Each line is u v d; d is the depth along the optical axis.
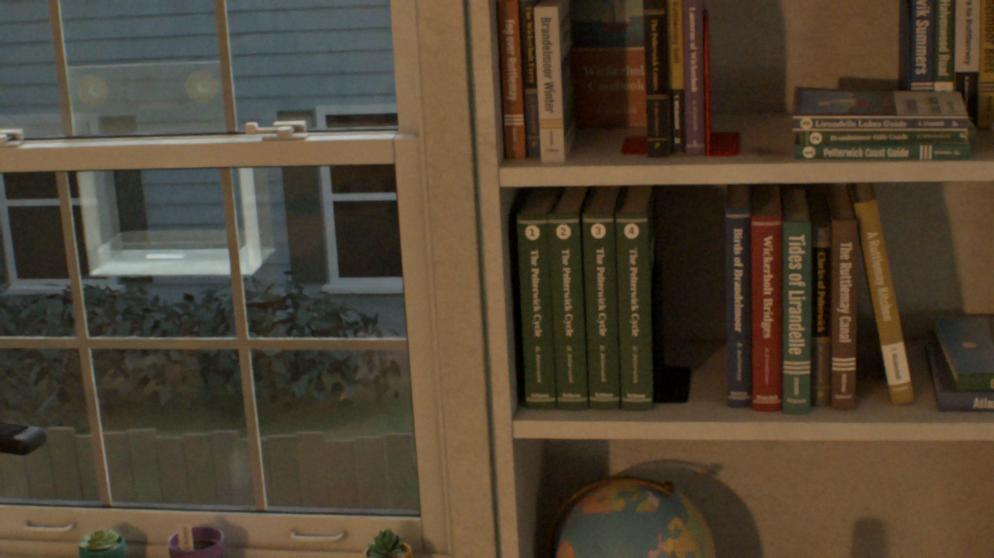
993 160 1.669
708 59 1.774
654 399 1.876
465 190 2.064
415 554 2.342
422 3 2.000
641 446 2.119
